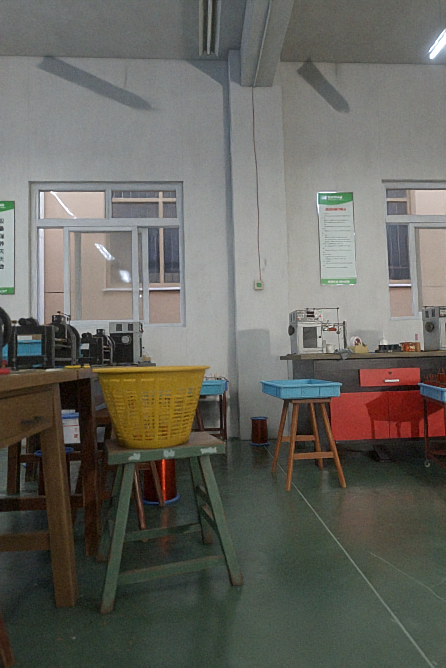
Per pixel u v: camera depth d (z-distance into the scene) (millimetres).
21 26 3852
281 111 4197
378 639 1130
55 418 1310
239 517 2031
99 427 4058
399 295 6082
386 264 4402
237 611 1273
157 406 1395
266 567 1537
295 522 1951
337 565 1538
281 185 4152
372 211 4364
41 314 5628
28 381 1030
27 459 2518
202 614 1263
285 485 2523
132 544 1761
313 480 2611
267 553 1647
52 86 4225
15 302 4077
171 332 4156
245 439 3983
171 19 3818
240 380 4012
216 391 2844
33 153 4173
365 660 1054
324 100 4401
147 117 4269
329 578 1449
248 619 1232
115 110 4252
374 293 4313
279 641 1133
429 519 1944
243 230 4100
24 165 4160
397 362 3002
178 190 4310
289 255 4279
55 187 4227
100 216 5871
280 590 1382
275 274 4095
